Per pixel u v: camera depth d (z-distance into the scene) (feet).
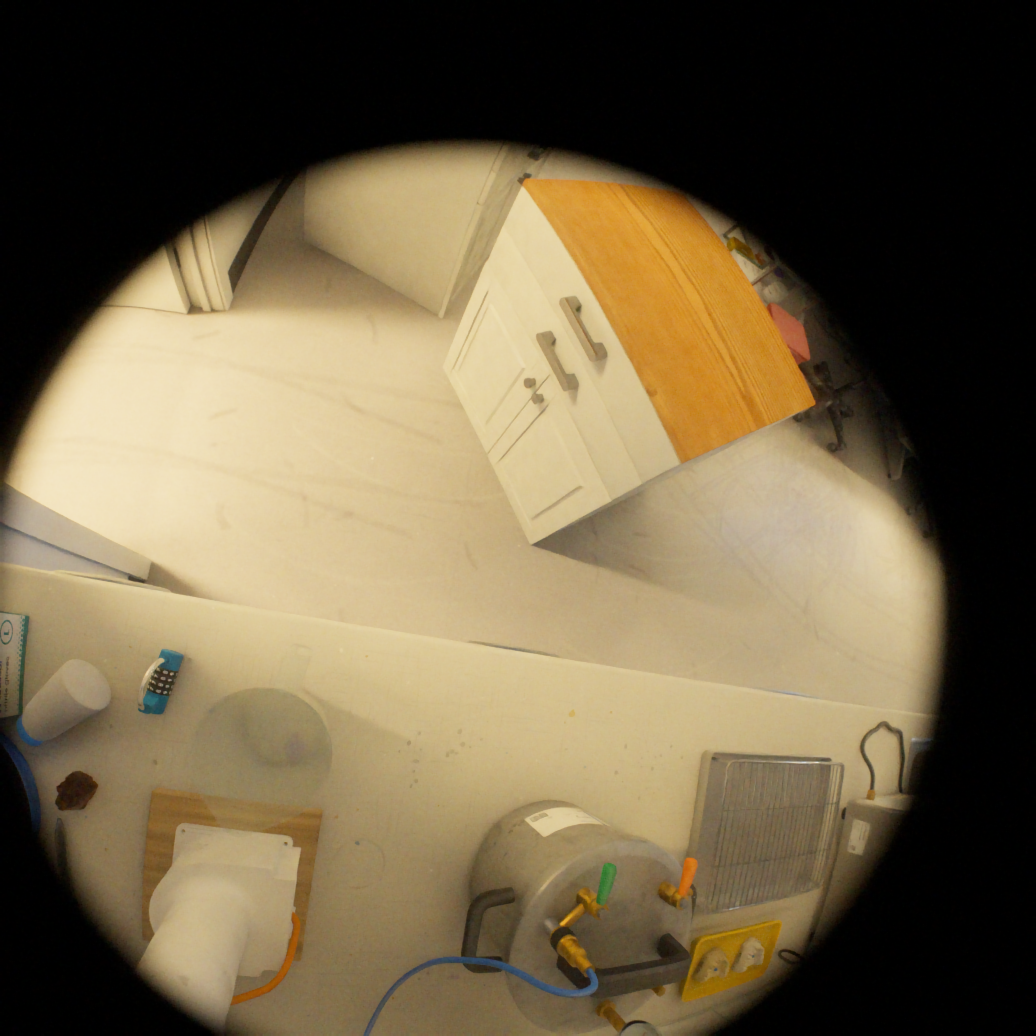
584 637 5.417
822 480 7.171
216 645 1.532
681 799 2.090
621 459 3.350
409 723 1.721
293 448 4.529
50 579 1.364
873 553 7.583
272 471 4.452
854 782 2.561
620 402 3.077
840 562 7.160
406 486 4.870
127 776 1.407
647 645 5.692
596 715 1.972
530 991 1.205
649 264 2.891
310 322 4.654
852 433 7.719
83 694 1.240
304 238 4.627
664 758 2.071
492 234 4.763
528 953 1.212
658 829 2.040
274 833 1.500
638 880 1.320
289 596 4.431
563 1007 1.220
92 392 3.911
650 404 2.856
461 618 4.960
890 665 7.578
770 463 6.723
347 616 4.590
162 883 1.169
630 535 5.726
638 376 2.838
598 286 2.715
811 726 2.425
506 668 1.857
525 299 3.356
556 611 5.325
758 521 6.512
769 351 3.233
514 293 3.425
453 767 1.761
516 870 1.459
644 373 2.771
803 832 2.136
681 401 2.845
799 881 2.325
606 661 5.489
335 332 4.734
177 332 4.207
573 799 1.912
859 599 7.295
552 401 3.713
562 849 1.416
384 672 1.705
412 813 1.700
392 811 1.678
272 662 1.586
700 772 2.115
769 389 3.173
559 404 3.655
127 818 1.394
